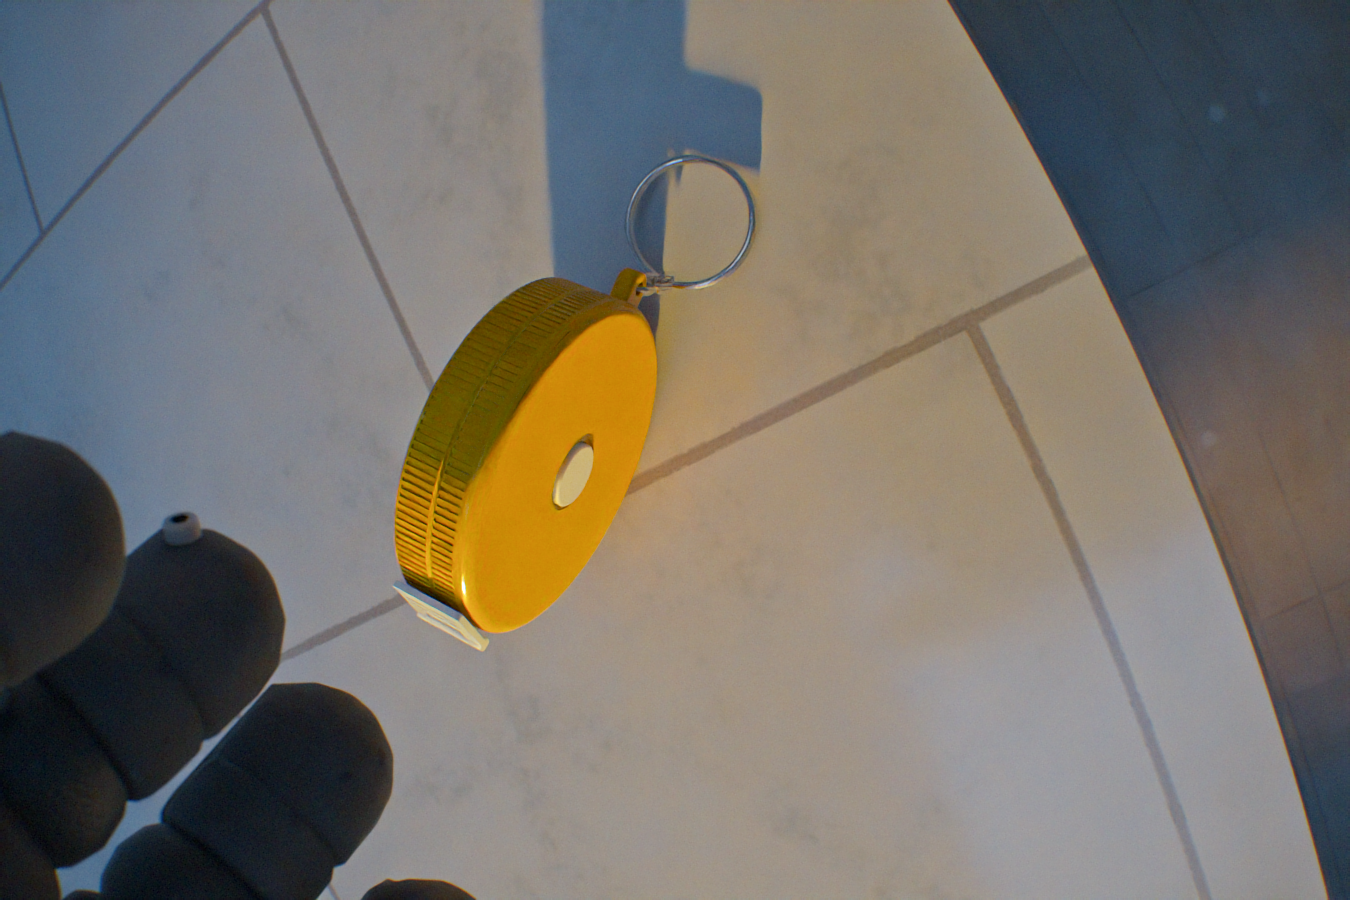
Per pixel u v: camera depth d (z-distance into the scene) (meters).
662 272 0.165
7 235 0.242
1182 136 0.801
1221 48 0.770
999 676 0.162
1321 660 0.824
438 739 0.210
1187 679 0.150
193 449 0.223
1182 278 0.825
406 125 0.187
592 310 0.144
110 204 0.223
